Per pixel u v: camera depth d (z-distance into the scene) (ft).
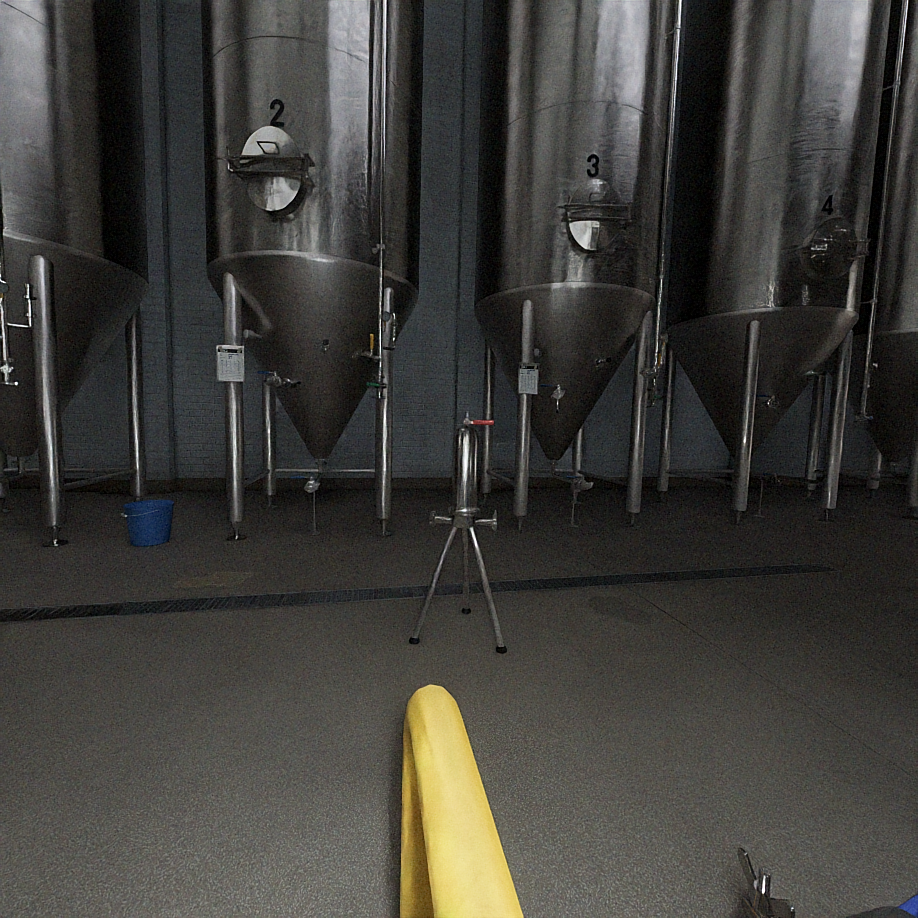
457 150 16.415
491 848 0.683
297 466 16.191
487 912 0.587
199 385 15.250
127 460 14.603
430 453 17.222
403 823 1.213
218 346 9.147
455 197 16.553
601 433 18.744
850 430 21.659
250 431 15.737
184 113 14.435
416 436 17.043
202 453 15.463
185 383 15.150
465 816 0.727
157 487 14.869
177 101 14.363
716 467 20.157
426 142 16.151
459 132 16.373
